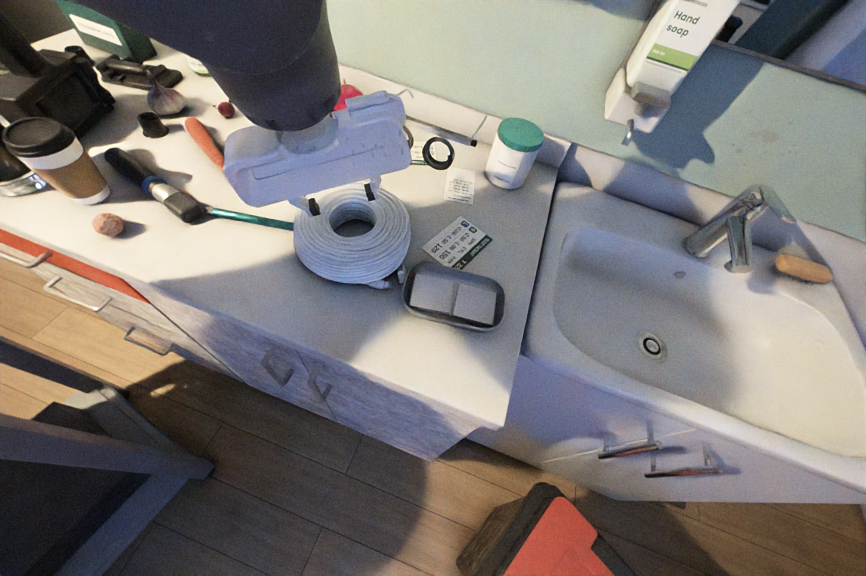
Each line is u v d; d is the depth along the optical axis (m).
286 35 0.204
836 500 0.539
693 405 0.482
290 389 0.858
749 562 1.106
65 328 1.189
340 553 0.966
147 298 0.603
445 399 0.414
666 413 0.479
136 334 1.035
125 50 0.680
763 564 1.109
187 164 0.564
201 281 0.452
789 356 0.660
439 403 0.420
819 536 1.182
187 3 0.169
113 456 0.642
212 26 0.181
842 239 0.652
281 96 0.264
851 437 0.530
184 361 1.187
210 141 0.574
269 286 0.463
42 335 1.165
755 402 0.645
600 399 0.543
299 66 0.253
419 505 1.057
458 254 0.542
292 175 0.366
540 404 0.647
